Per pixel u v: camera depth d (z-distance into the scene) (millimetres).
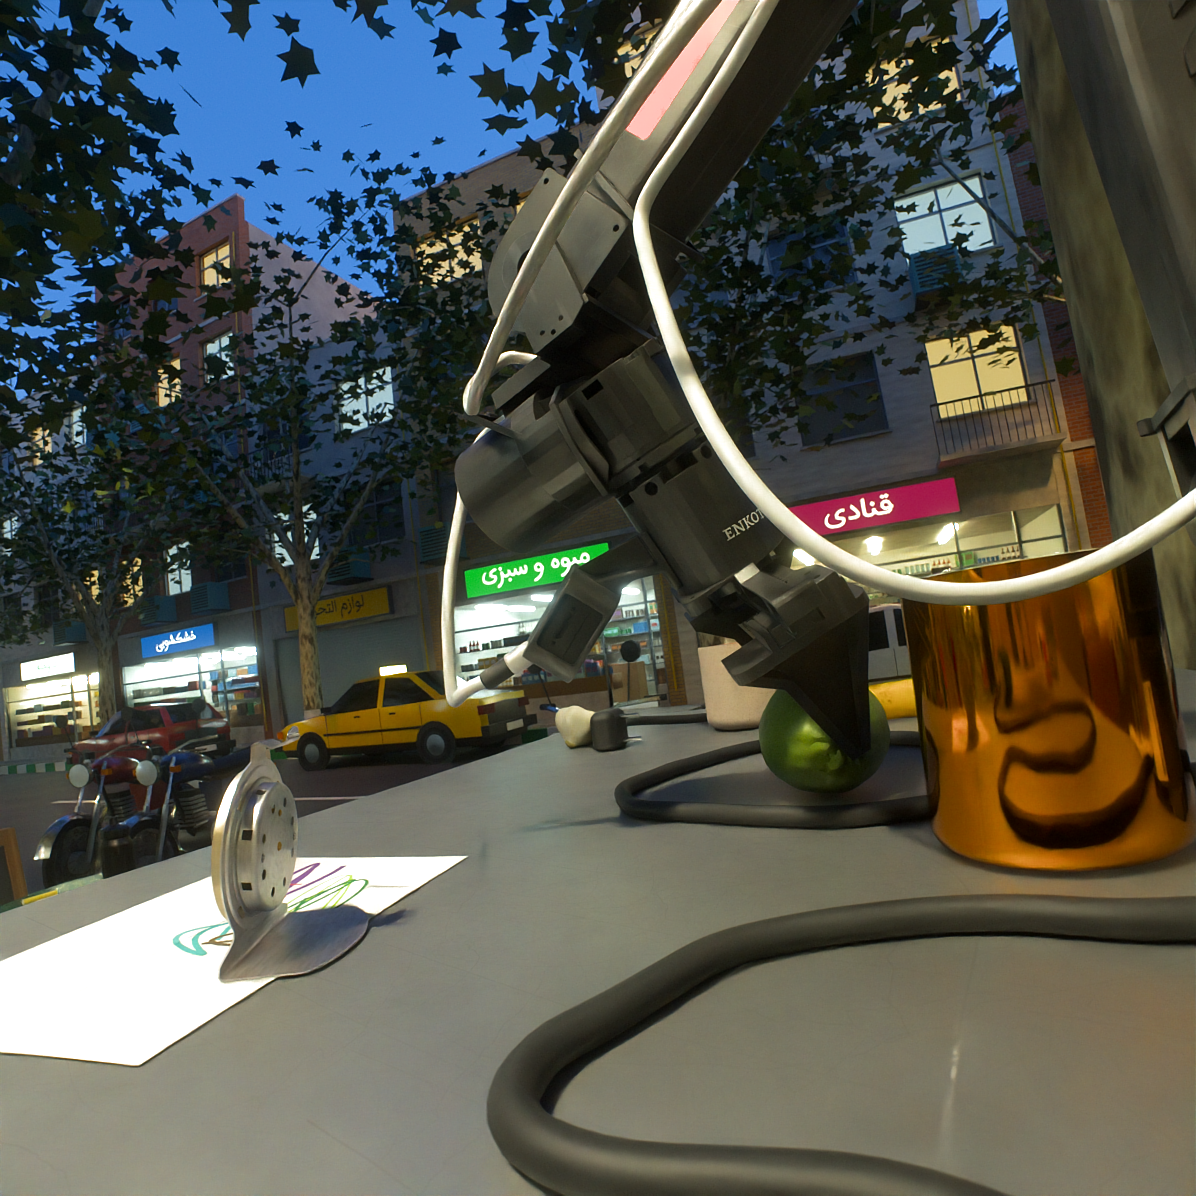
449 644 349
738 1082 126
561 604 321
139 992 195
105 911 285
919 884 212
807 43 284
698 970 166
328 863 334
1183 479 228
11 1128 137
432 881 290
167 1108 137
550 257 306
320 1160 117
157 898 296
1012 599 192
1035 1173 95
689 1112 119
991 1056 122
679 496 305
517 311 269
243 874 209
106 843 1552
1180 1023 123
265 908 218
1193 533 228
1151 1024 124
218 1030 169
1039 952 156
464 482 343
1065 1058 118
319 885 296
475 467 339
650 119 290
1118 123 206
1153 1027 123
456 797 492
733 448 224
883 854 246
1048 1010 133
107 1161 122
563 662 322
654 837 319
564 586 317
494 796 479
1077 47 225
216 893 206
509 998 174
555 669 324
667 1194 93
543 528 346
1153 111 197
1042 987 141
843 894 214
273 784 231
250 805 218
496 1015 166
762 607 290
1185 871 187
